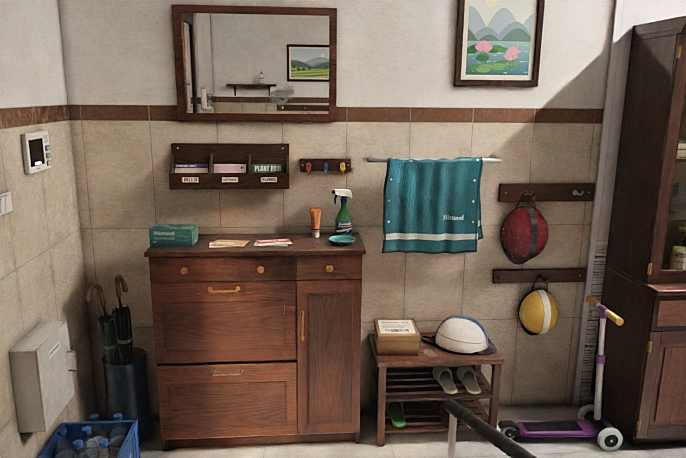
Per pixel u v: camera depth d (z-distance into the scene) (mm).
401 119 2755
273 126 2714
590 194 2897
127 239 2779
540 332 2938
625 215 2805
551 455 2727
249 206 2791
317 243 2645
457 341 2753
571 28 2726
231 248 2546
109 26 2561
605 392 3003
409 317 2989
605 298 2994
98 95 2623
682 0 2725
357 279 2598
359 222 2853
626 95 2787
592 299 2814
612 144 2857
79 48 2572
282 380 2675
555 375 3135
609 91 2789
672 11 2733
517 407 3142
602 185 2894
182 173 2635
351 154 2774
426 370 3014
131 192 2730
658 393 2697
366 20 2643
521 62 2734
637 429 2725
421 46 2689
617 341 2885
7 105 2072
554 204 2913
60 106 2531
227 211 2788
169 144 2694
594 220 2933
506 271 2955
